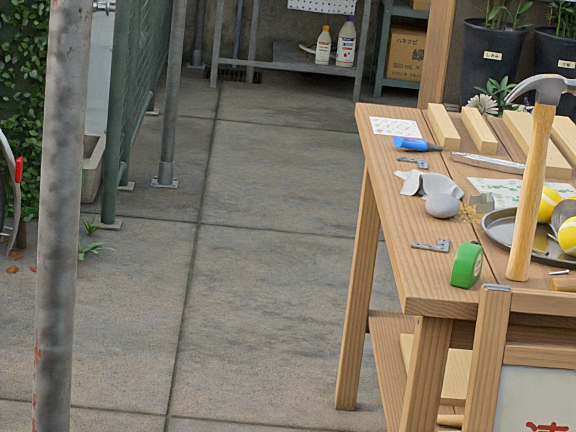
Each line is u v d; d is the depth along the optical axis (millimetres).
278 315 3742
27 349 3339
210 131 5555
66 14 1420
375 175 2498
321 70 6312
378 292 3996
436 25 5023
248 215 4556
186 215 4485
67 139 1468
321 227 4519
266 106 6079
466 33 4542
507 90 4151
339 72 6317
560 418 1923
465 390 2751
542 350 1900
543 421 1923
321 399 3259
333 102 6300
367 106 3028
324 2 6126
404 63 6466
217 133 5536
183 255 4116
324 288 3980
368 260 3087
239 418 3114
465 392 2741
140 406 3115
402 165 2584
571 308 1892
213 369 3356
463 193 2421
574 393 1918
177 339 3508
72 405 3080
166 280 3901
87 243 4122
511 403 1917
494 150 2735
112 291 3773
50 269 1517
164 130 4708
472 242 1997
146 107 5440
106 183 4233
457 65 4741
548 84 1924
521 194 1987
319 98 6347
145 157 5088
